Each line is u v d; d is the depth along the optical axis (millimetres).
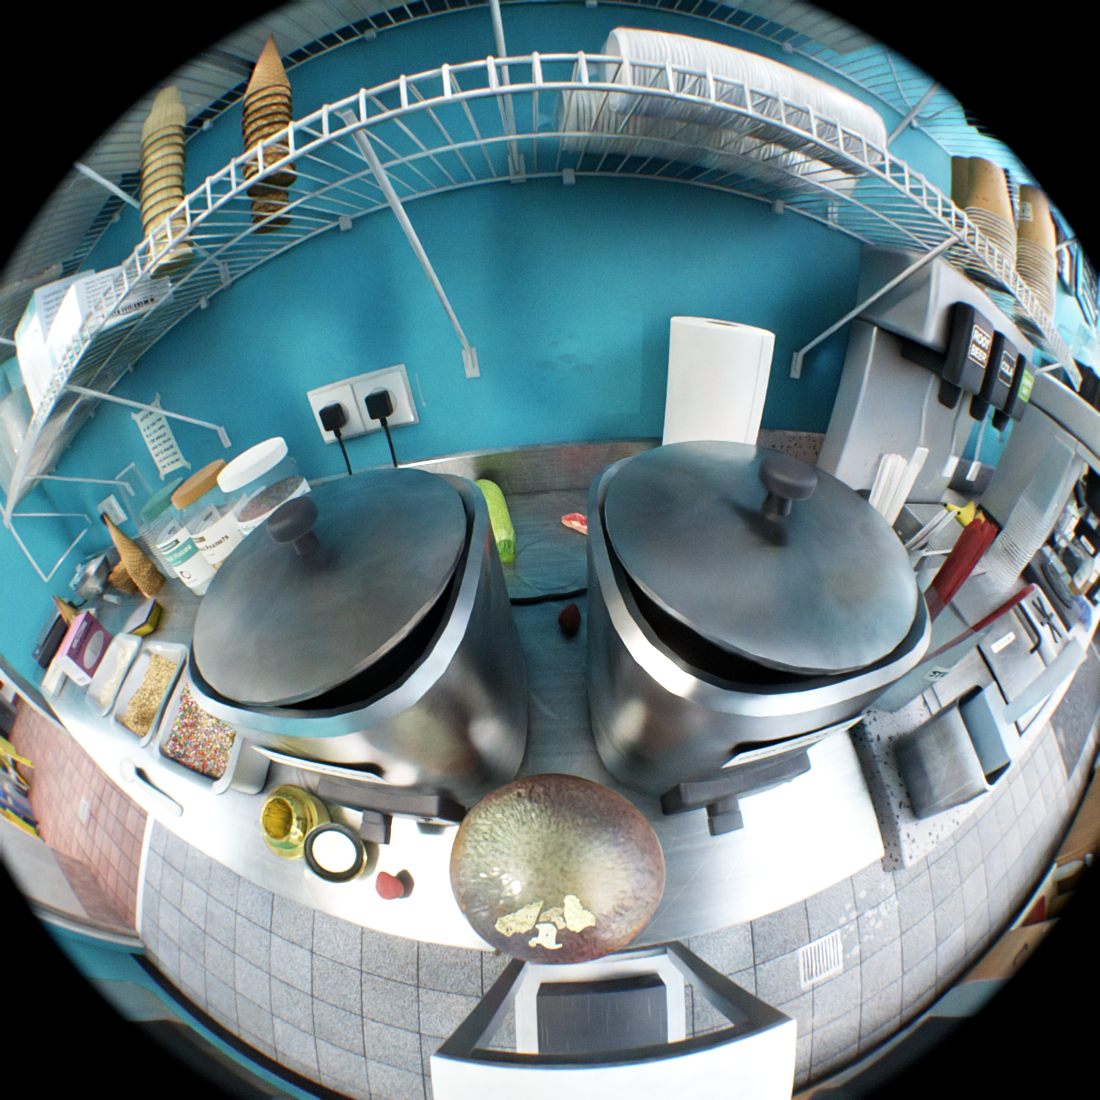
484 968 560
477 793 210
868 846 157
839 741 240
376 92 52
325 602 133
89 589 471
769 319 383
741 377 308
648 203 284
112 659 294
